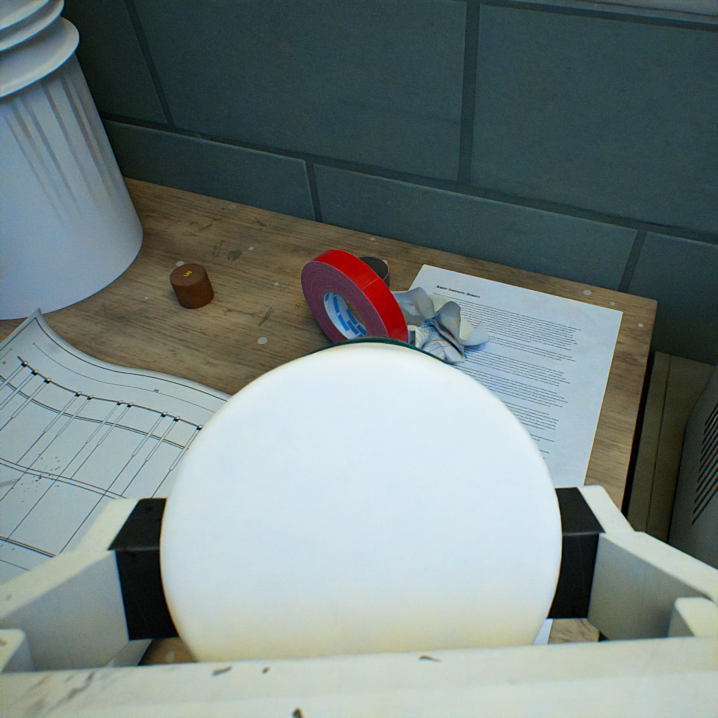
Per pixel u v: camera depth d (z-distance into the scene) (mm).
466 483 89
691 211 677
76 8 786
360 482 87
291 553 87
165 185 966
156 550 93
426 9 626
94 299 781
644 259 742
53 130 656
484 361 702
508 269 814
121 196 795
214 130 848
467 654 64
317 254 840
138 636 97
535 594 90
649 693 59
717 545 456
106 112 902
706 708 58
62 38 660
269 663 62
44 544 544
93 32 804
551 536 90
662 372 806
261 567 86
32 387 662
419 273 809
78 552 91
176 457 612
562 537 99
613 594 99
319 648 87
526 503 89
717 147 618
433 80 678
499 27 612
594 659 63
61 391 673
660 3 547
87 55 836
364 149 778
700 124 608
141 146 923
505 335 730
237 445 86
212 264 827
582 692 59
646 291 774
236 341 728
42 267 721
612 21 572
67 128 674
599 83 616
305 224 887
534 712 57
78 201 715
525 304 766
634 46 580
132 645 438
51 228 701
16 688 58
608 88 616
